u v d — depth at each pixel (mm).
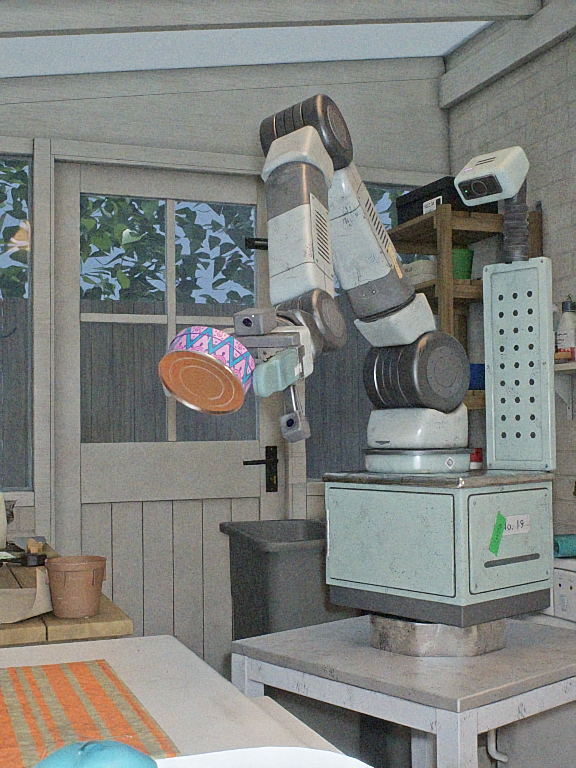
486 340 1437
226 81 3314
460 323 3474
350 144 1294
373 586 1338
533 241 3044
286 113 1255
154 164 3179
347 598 1381
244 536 2376
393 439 1355
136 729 916
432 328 1377
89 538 3110
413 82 3565
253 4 2711
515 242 1379
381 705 1175
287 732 919
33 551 2066
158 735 898
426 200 3158
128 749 313
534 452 1374
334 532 1392
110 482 3129
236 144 3315
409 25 3211
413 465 1335
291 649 1340
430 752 1616
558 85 2981
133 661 1205
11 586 1725
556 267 2992
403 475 1304
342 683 1227
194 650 3213
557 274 2987
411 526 1283
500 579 1268
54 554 2159
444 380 1365
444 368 1366
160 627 3177
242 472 3285
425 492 1271
